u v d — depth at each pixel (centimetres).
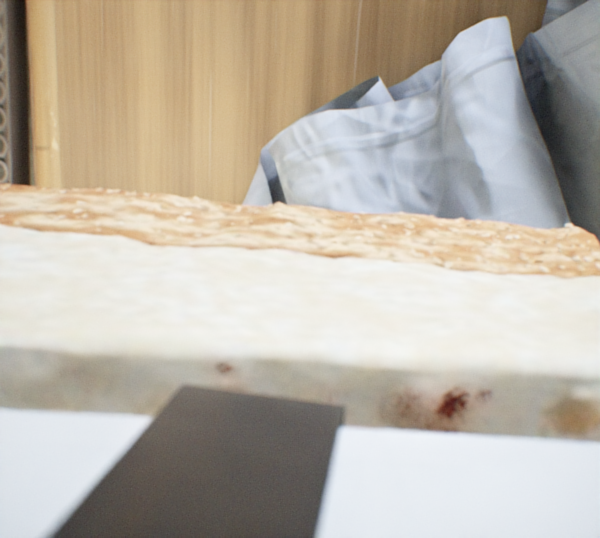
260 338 8.6
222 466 5.3
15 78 115.5
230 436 5.9
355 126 35.9
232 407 6.5
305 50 39.7
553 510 5.8
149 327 8.6
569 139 34.3
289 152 35.9
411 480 6.0
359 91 39.2
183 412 6.3
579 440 8.9
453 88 33.6
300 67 39.9
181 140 40.8
